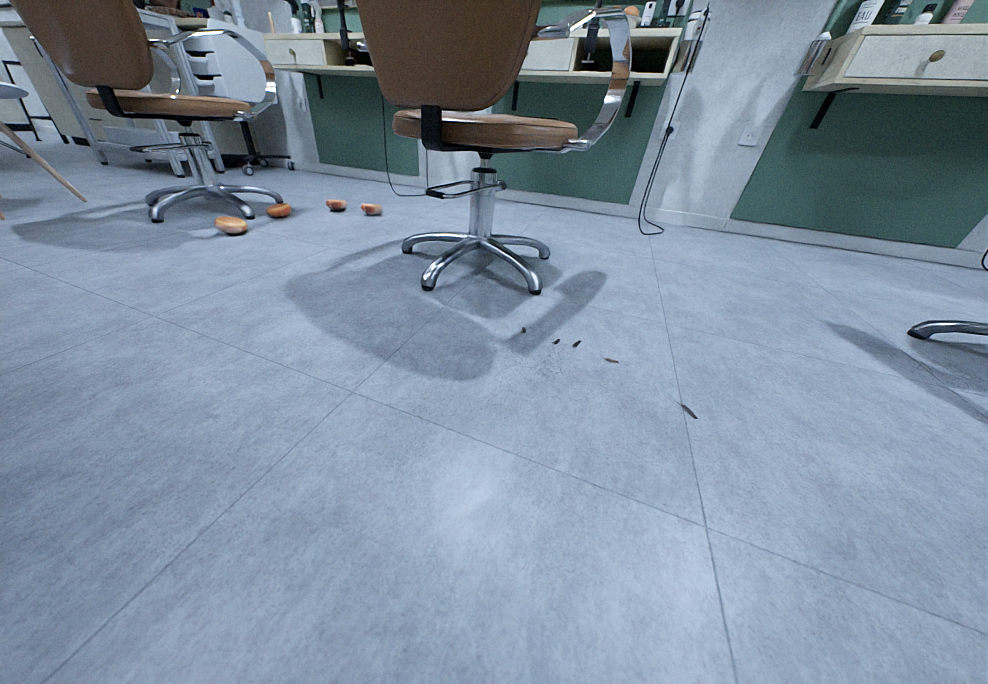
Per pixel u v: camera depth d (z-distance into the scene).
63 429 0.501
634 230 1.751
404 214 1.732
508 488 0.465
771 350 0.819
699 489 0.482
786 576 0.392
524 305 0.941
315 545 0.389
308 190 2.094
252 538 0.391
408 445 0.515
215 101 1.299
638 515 0.444
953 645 0.347
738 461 0.529
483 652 0.319
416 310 0.878
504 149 0.900
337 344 0.727
